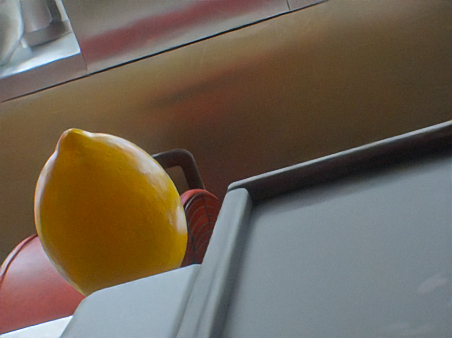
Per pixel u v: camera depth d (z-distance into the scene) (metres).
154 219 0.394
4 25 1.800
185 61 1.609
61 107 1.660
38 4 2.062
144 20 1.595
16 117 1.676
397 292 0.196
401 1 1.537
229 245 0.240
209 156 1.655
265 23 1.573
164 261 0.401
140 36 1.604
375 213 0.243
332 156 0.281
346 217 0.247
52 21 2.046
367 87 1.585
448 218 0.224
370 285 0.203
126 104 1.644
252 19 1.572
